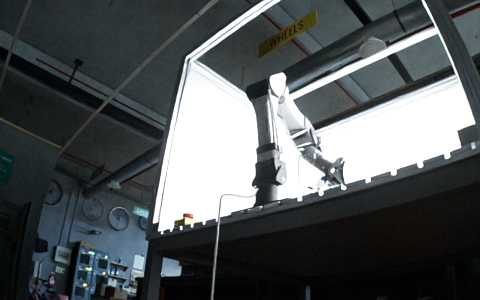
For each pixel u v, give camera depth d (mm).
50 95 5228
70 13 4040
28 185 3670
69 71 5008
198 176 1404
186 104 1476
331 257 1192
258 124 944
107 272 7637
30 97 5819
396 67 3904
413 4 2853
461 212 728
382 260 1246
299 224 706
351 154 1826
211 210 1400
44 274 6795
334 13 3941
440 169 525
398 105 1697
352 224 818
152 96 5724
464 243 1037
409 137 1597
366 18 3302
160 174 1223
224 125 1624
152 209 1172
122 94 5693
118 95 5623
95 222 8306
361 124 1853
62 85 4607
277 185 860
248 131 1751
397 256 1180
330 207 667
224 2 3561
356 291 2344
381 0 3650
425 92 1573
